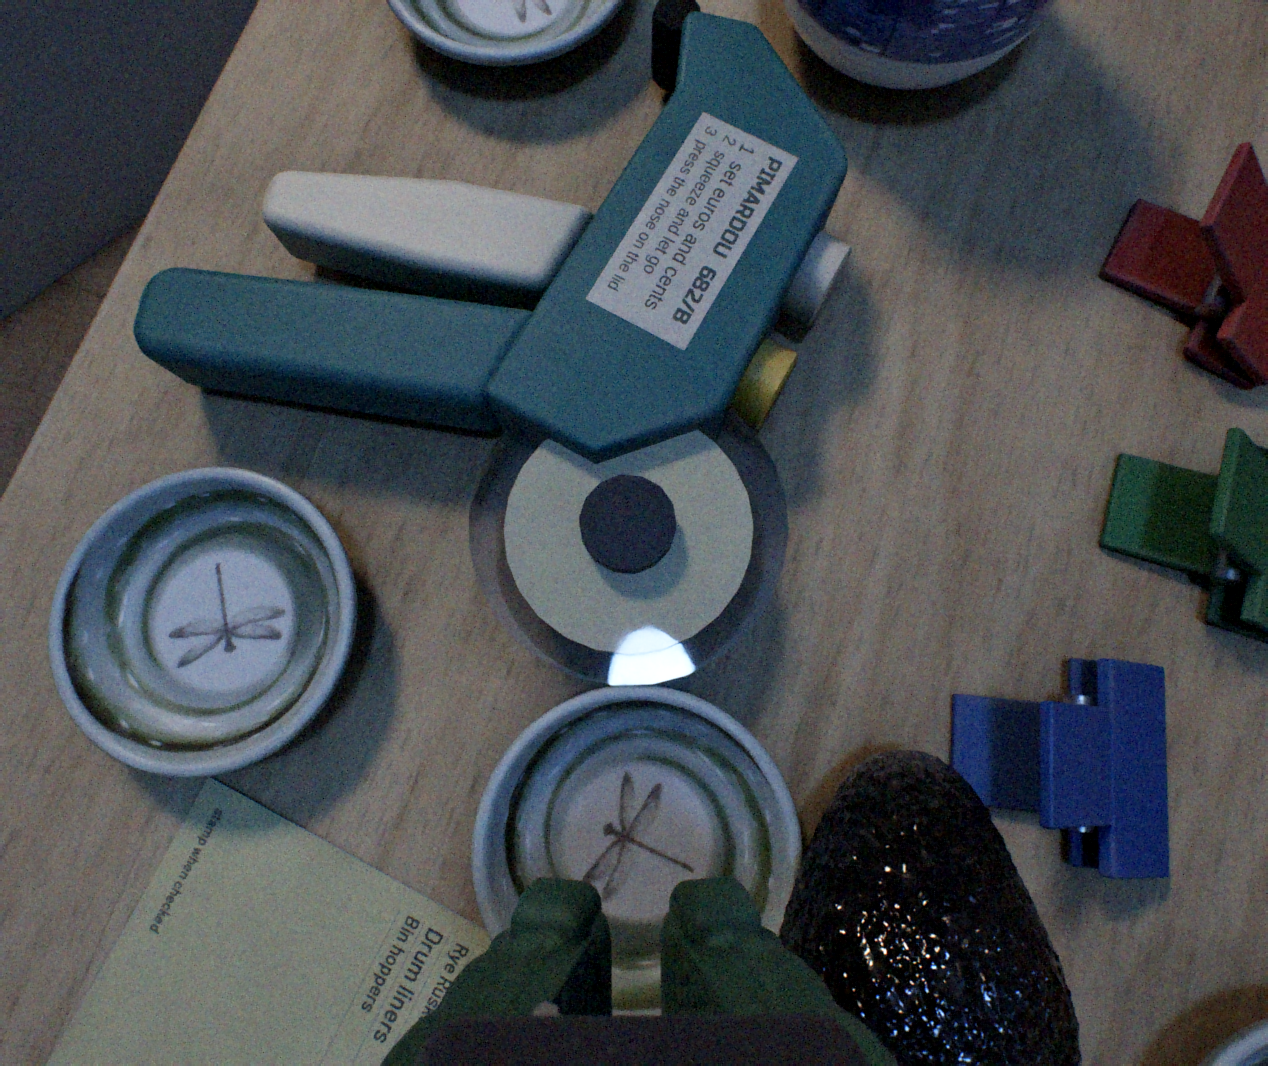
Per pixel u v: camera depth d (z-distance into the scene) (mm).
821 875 192
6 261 1155
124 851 238
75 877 237
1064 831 235
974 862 181
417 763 242
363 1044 227
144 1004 229
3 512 258
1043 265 270
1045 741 203
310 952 232
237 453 261
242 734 230
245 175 281
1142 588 249
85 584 234
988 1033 157
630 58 287
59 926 234
